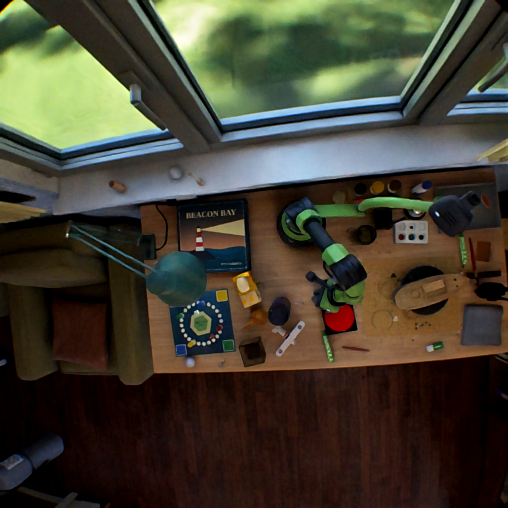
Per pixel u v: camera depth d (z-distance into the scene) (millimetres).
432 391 1752
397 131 872
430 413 1751
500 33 413
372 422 1803
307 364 1131
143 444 2025
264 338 1156
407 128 868
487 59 498
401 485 1766
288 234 1009
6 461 1681
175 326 1205
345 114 842
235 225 1115
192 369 1197
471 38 470
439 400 1744
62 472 2133
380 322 1091
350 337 1109
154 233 1226
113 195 1005
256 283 1162
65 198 1034
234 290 1175
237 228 1114
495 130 827
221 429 1943
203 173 959
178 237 1147
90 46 417
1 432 2231
